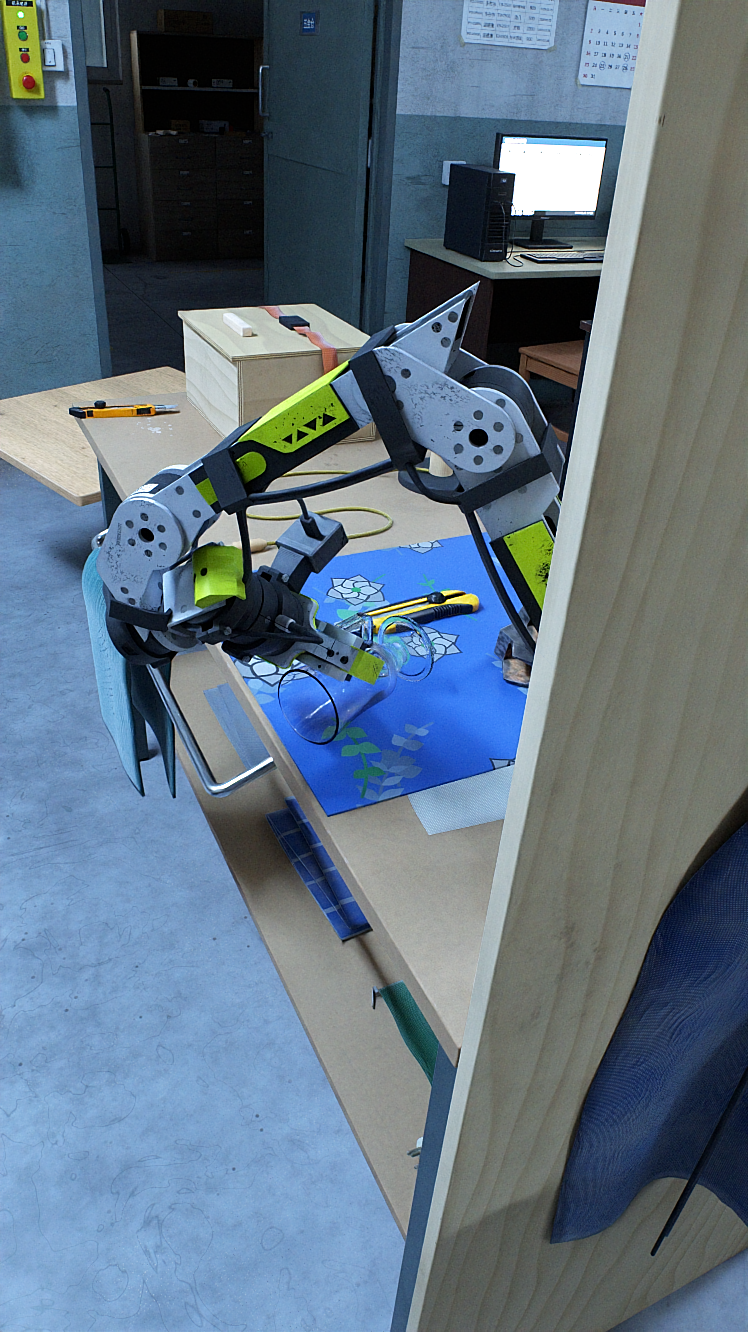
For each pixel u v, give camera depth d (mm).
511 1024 576
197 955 1624
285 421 578
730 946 585
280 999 1557
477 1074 593
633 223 315
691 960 596
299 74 3872
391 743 865
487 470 563
